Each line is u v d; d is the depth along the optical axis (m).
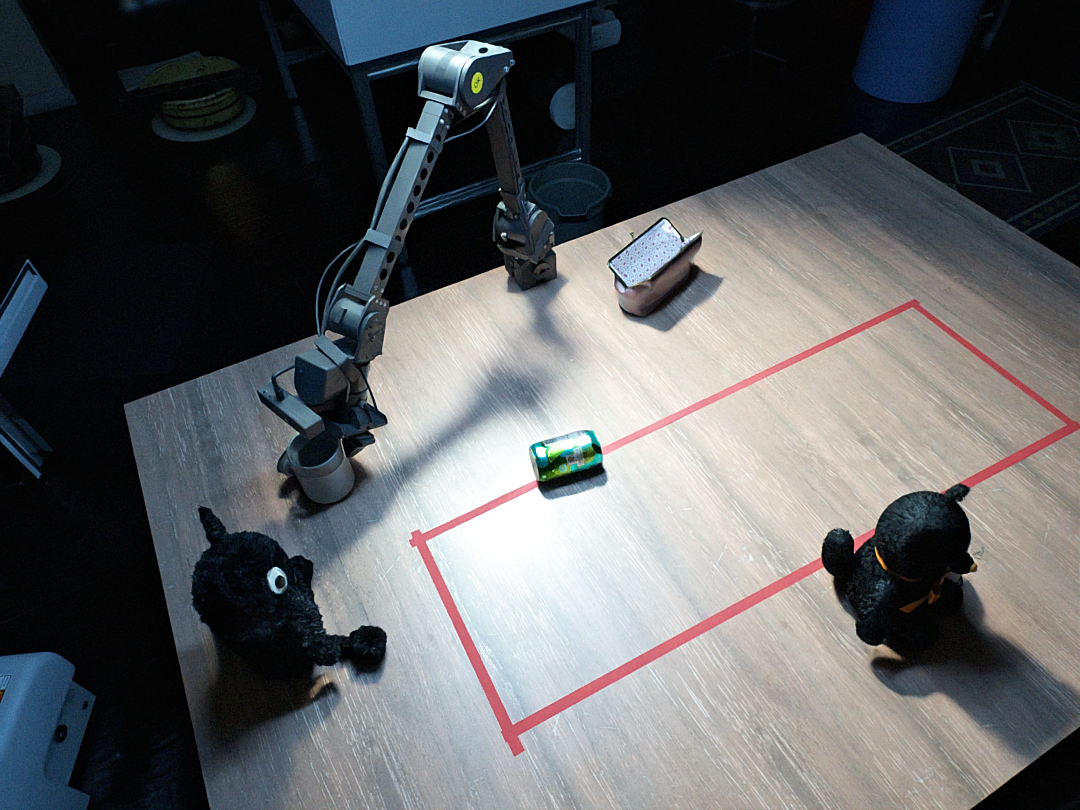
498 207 1.425
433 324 1.499
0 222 3.056
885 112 3.440
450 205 2.747
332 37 2.222
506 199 1.395
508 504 1.217
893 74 3.416
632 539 1.170
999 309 1.484
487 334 1.476
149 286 2.131
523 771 0.957
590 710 1.003
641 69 3.520
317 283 2.764
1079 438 1.275
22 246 2.950
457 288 1.568
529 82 3.460
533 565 1.145
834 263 1.588
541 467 1.197
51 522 2.120
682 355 1.425
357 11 2.117
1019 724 0.980
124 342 1.985
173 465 1.287
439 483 1.248
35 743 1.475
